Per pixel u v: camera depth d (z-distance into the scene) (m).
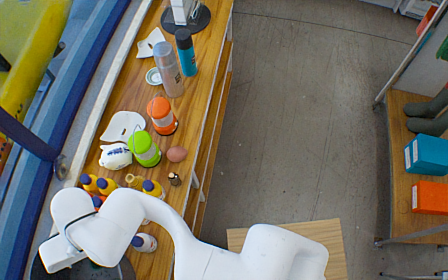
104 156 1.015
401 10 2.481
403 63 1.640
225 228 1.716
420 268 1.549
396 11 2.556
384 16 2.513
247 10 2.509
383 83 2.164
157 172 1.084
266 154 1.919
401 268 1.561
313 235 1.050
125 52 1.262
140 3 1.406
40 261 0.716
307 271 0.471
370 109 2.061
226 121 2.028
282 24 2.431
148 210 0.491
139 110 1.200
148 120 1.179
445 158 1.437
